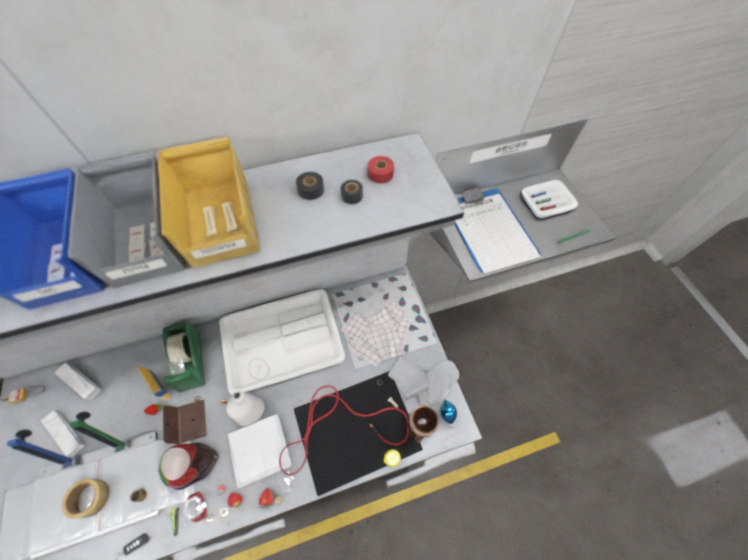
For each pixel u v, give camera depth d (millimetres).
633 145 1481
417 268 1782
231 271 779
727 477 1810
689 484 1793
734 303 2285
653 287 2335
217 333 1358
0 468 1134
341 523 1701
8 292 673
